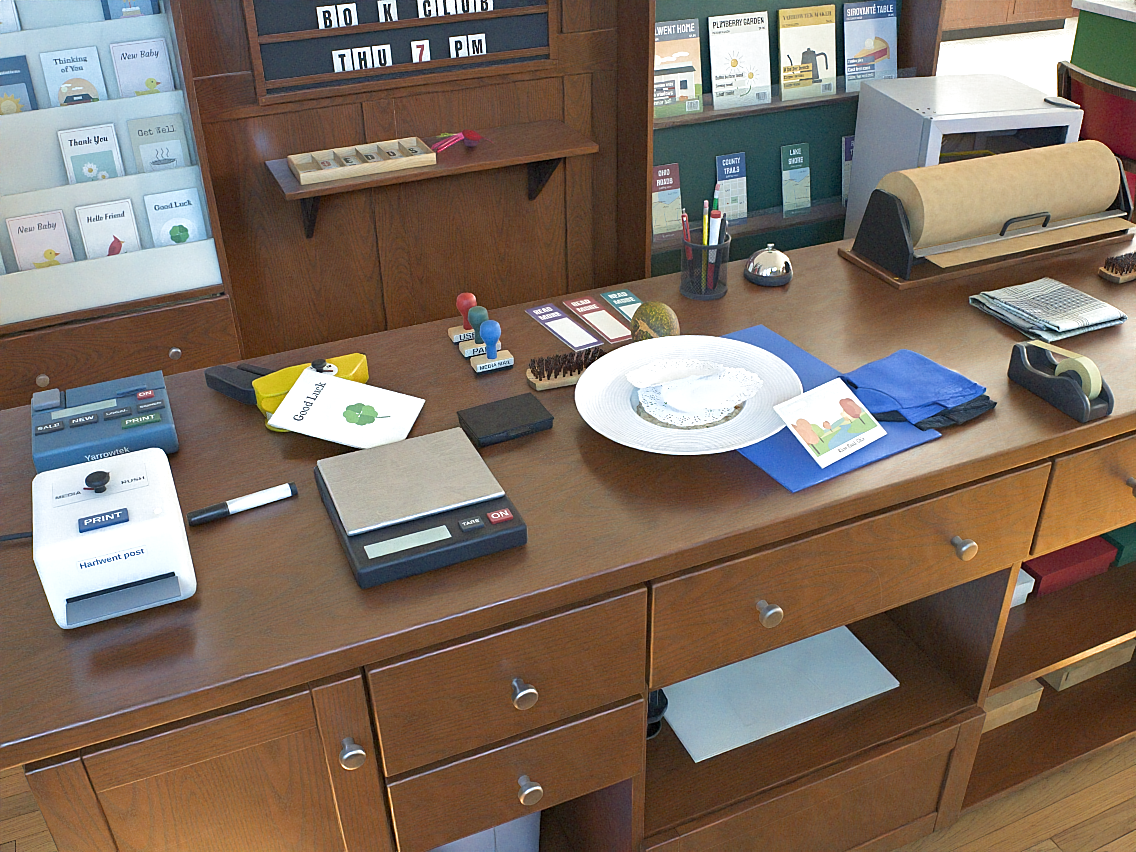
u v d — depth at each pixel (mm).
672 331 1599
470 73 2996
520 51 3023
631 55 3098
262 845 1216
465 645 1186
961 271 1872
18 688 1072
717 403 1409
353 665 1135
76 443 1379
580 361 1567
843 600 1418
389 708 1185
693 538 1263
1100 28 4159
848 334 1700
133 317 2635
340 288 3197
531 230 3360
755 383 1444
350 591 1194
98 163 2548
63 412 1446
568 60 3128
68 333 2588
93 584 1118
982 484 1422
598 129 3285
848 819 1707
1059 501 1512
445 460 1339
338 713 1157
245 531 1292
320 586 1202
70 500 1155
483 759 1286
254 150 2905
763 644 1394
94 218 2558
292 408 1461
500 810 1344
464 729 1248
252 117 2861
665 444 1368
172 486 1195
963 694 1742
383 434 1449
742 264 1942
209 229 2694
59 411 1449
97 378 2670
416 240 3222
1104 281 1857
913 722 1694
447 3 2887
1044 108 3033
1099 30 4166
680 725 1691
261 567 1233
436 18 2885
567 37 3093
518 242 3362
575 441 1448
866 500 1340
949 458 1395
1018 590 1864
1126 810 2009
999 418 1476
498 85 3093
